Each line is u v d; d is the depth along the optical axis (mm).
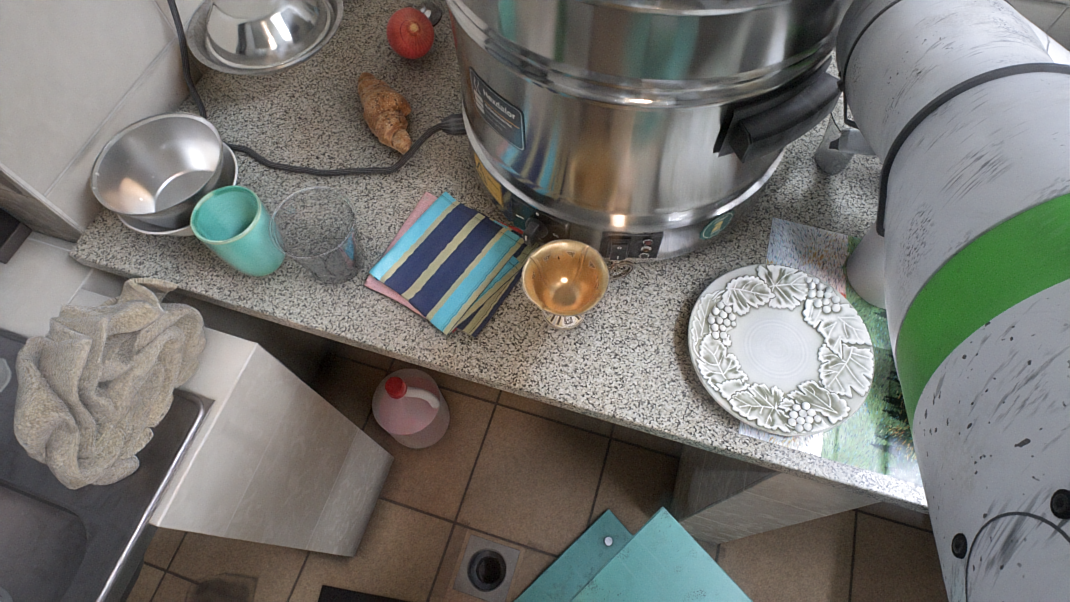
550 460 1405
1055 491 114
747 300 693
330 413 1006
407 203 780
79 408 597
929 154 231
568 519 1345
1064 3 841
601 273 638
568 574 1279
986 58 272
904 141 271
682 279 725
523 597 1260
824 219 762
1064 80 222
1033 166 174
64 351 605
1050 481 116
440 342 691
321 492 1053
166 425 696
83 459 620
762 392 645
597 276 644
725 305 690
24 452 683
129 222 696
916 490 610
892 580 1278
